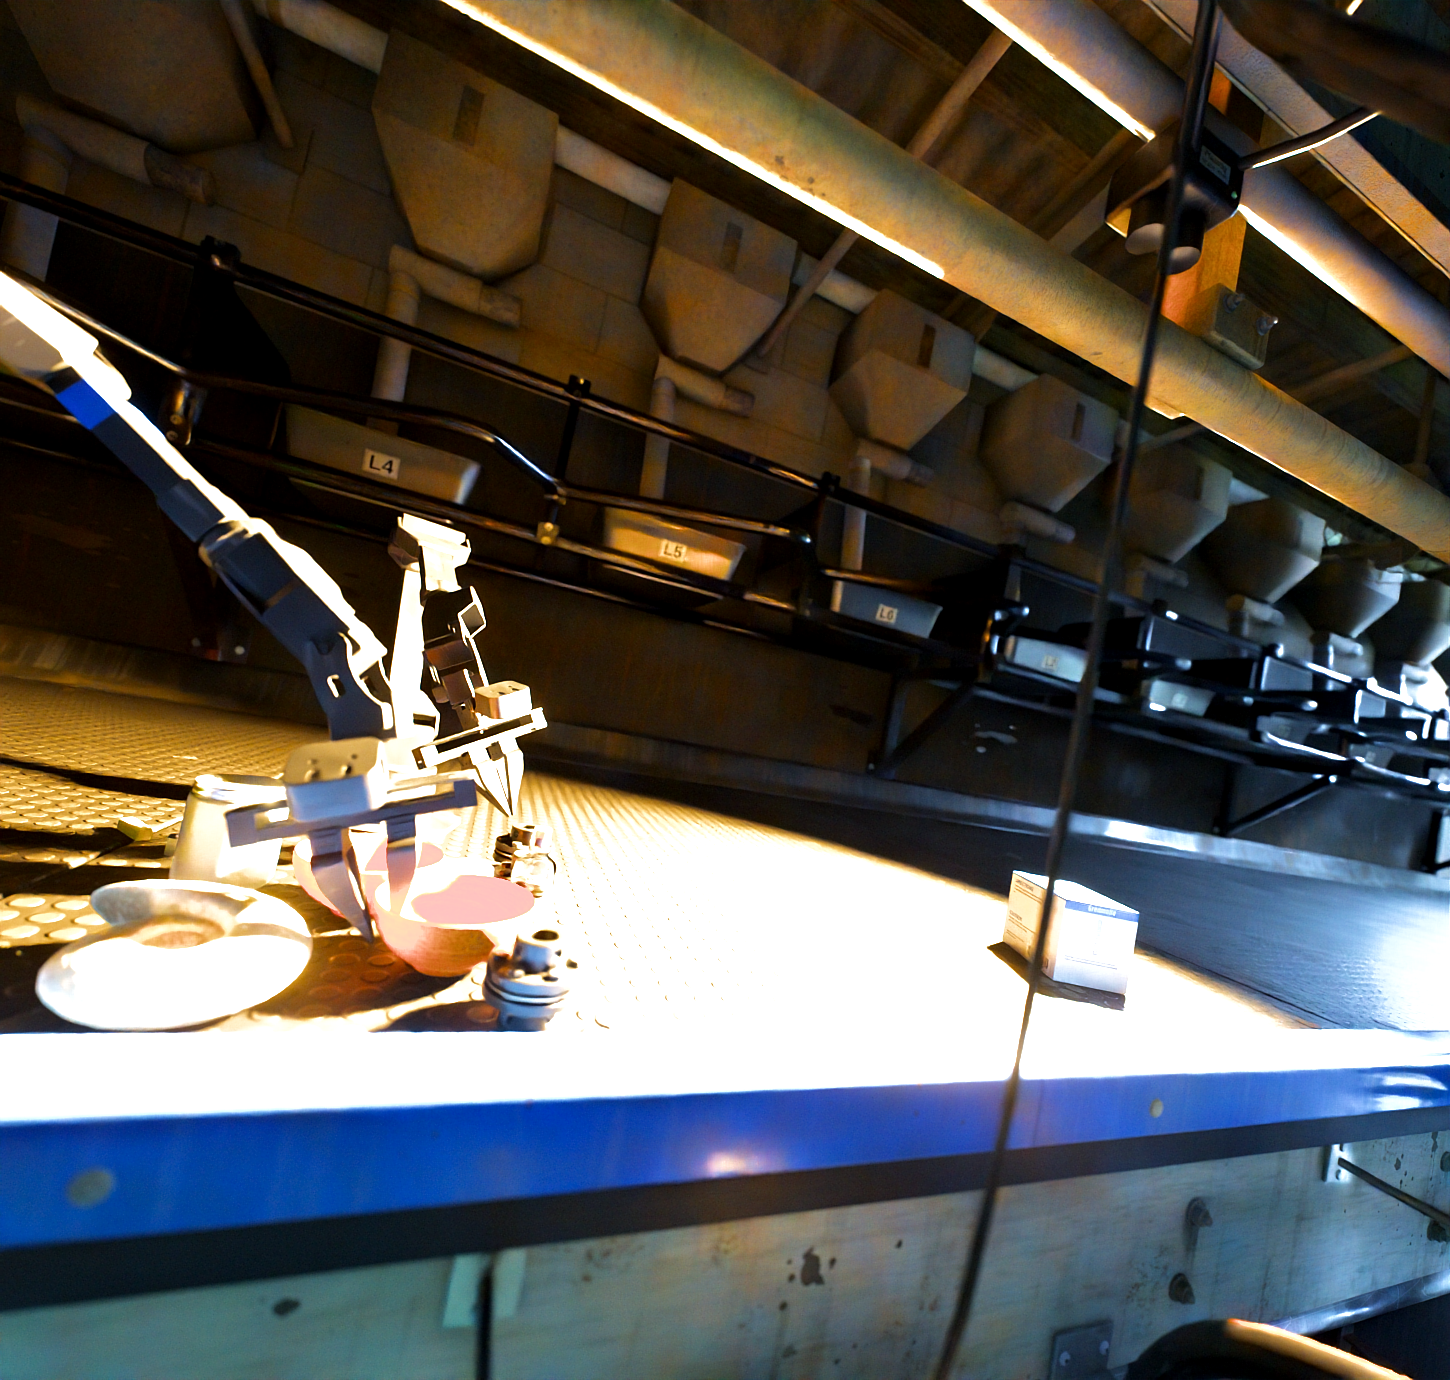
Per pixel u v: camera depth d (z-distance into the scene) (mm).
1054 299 538
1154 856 2680
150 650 1588
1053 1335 428
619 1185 288
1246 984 853
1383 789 3570
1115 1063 420
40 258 1348
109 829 601
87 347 426
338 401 1192
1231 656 2910
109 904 386
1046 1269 424
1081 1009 627
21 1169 211
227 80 1464
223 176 1636
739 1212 326
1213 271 636
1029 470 2337
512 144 1580
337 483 1341
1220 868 2729
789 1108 320
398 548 885
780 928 700
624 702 2065
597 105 1887
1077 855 2103
